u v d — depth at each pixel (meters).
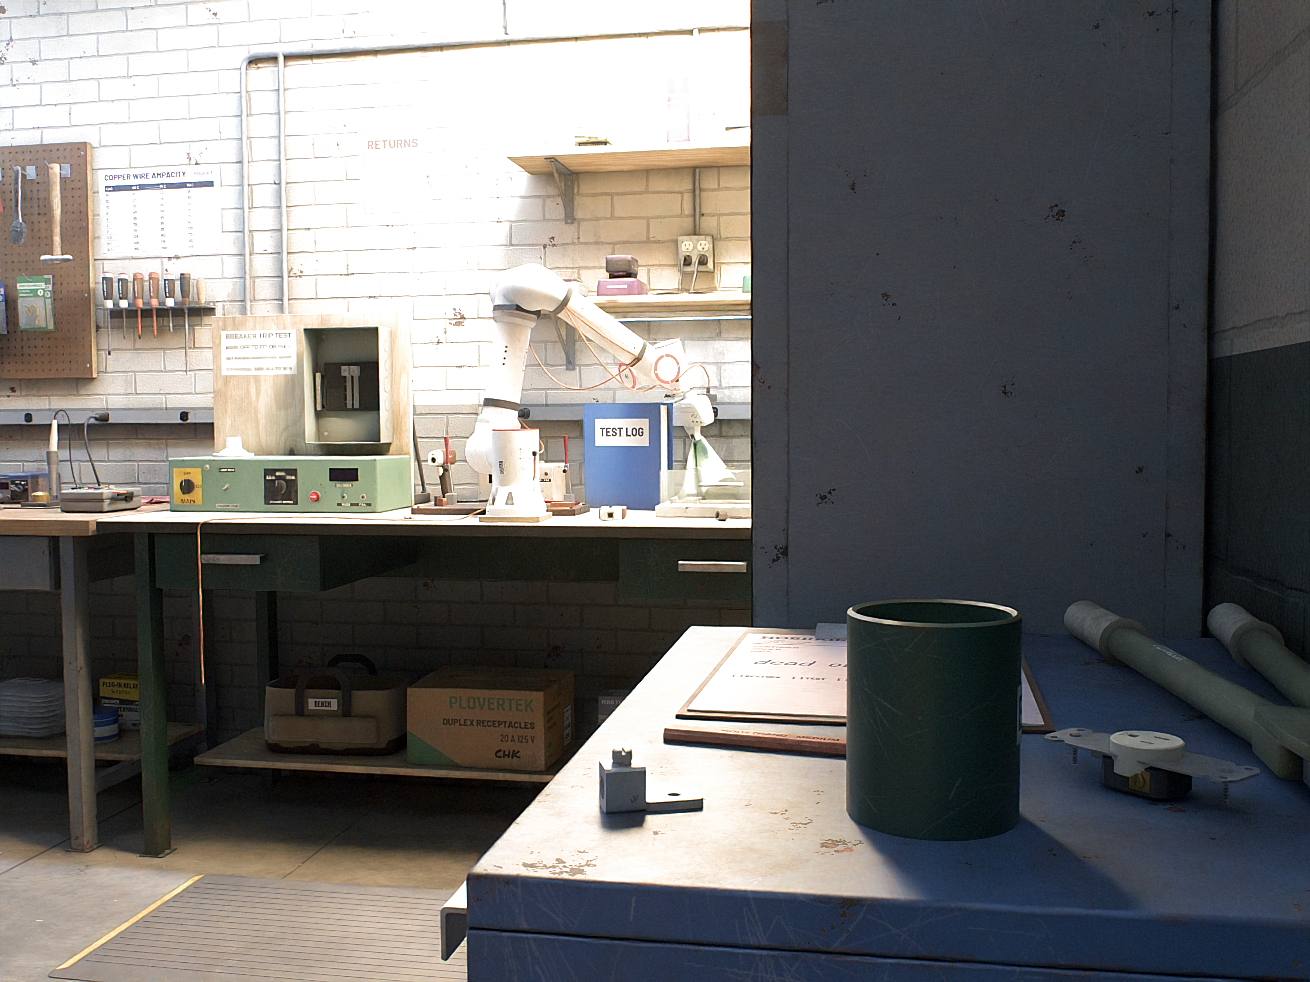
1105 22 1.119
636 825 0.564
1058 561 1.153
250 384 3.632
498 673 3.569
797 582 1.198
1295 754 0.595
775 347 1.186
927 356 1.164
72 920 2.823
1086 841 0.538
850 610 0.577
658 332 3.680
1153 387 1.129
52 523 3.193
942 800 0.539
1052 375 1.145
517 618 3.808
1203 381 1.119
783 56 1.169
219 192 3.904
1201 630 1.132
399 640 3.881
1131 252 1.126
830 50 1.164
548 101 3.699
